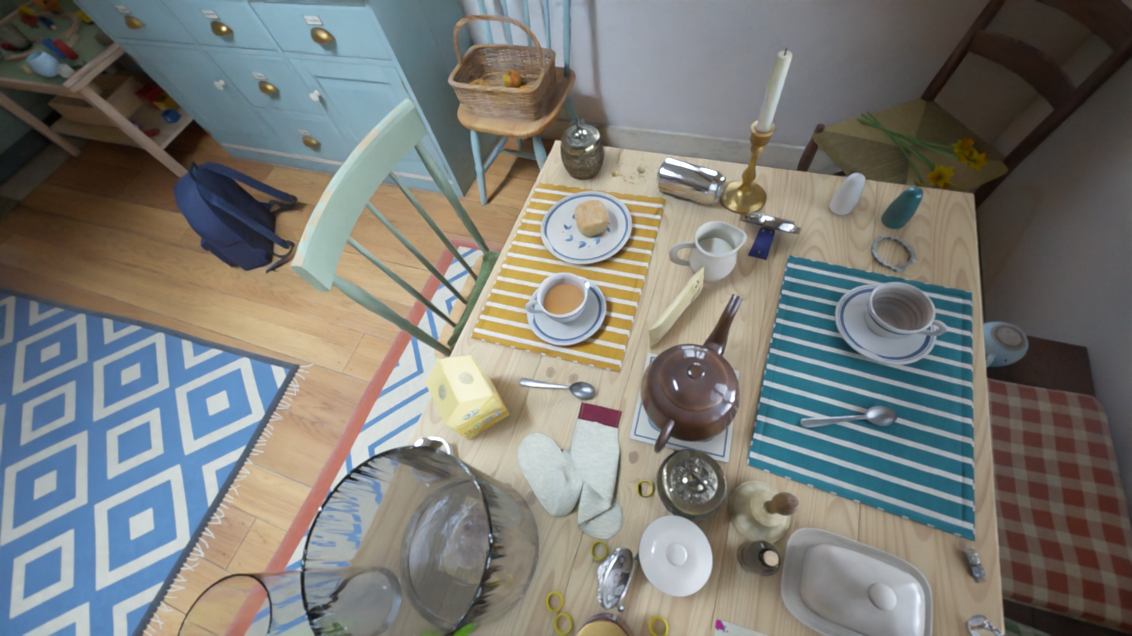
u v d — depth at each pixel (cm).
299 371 173.2
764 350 72.8
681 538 55.0
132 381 181.1
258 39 161.0
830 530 59.7
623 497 65.2
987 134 151.4
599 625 50.1
